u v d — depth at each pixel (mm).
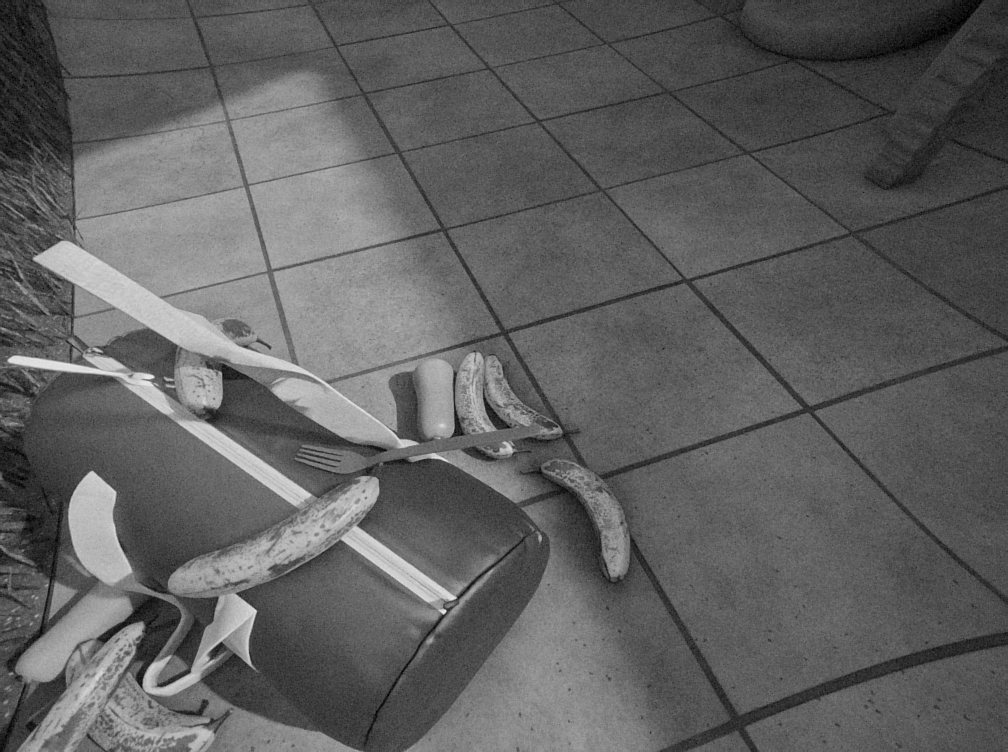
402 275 967
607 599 628
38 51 1478
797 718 556
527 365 835
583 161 1145
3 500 738
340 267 986
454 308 914
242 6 1671
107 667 544
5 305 949
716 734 552
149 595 630
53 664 587
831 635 596
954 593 620
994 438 729
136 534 501
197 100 1367
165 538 483
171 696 593
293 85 1395
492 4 1634
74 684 537
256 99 1360
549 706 569
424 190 1111
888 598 617
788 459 720
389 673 399
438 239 1020
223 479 473
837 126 1172
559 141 1194
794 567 639
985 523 665
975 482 695
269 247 1024
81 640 596
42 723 527
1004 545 651
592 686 577
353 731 419
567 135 1206
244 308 934
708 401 781
